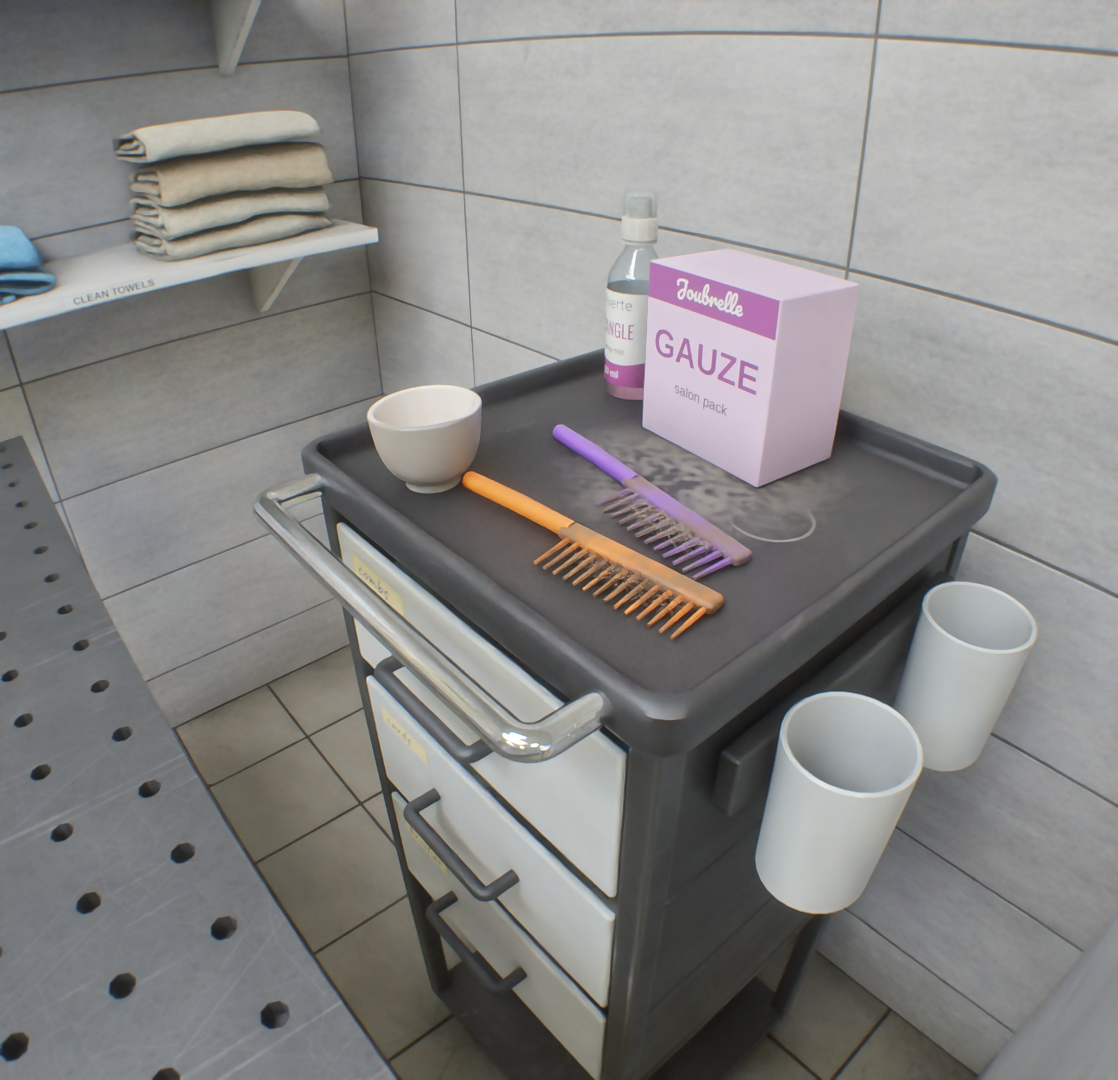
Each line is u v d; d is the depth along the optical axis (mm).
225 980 305
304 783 1359
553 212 943
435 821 649
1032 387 590
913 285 637
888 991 984
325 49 1125
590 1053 589
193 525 1327
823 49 609
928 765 493
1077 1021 489
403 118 1105
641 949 450
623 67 776
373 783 1363
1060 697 661
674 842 407
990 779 751
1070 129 493
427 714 478
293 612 1548
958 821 801
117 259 967
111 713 438
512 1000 950
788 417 511
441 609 478
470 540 479
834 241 678
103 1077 265
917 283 633
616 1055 548
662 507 494
